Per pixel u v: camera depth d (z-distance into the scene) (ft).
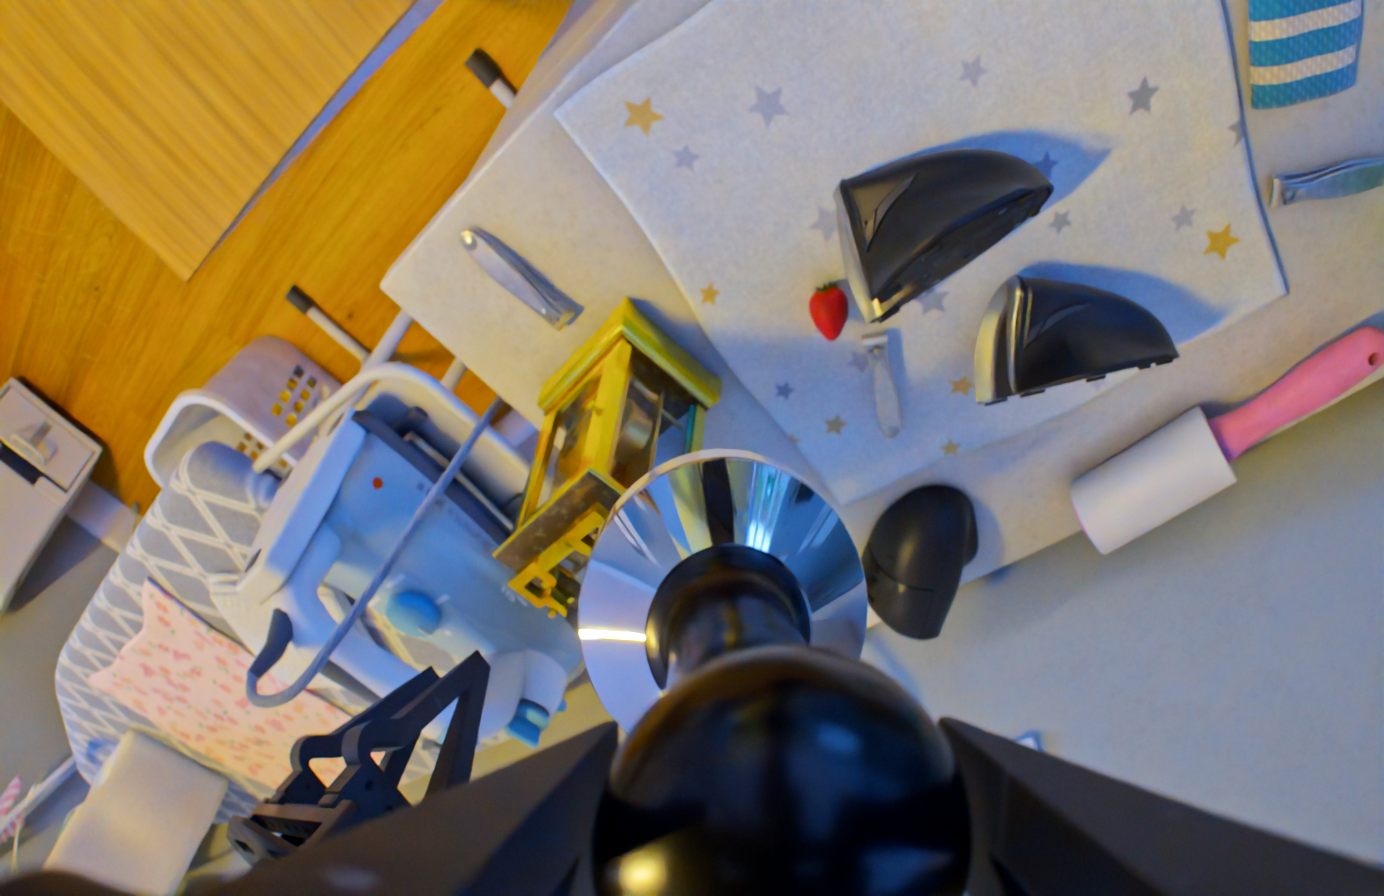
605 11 1.818
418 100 4.184
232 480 1.893
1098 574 1.873
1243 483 1.714
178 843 2.961
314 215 4.701
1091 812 0.212
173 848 2.939
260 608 2.124
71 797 5.564
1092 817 0.208
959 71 1.207
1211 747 1.470
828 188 1.359
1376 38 1.075
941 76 1.216
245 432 5.761
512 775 0.257
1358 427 1.566
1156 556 1.785
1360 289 1.381
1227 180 1.265
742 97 1.267
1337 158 1.221
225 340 5.419
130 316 5.326
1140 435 1.680
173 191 1.814
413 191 4.558
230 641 2.387
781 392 1.664
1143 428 1.666
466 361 1.691
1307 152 1.224
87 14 1.512
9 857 4.963
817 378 1.639
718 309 1.538
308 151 4.415
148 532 2.065
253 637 2.233
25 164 4.504
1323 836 1.230
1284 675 1.435
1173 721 1.555
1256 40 1.098
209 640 2.402
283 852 0.805
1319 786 1.281
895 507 1.856
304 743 1.096
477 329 1.632
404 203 4.614
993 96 1.228
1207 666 1.563
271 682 2.547
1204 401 1.602
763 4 1.162
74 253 4.974
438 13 3.866
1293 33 1.069
